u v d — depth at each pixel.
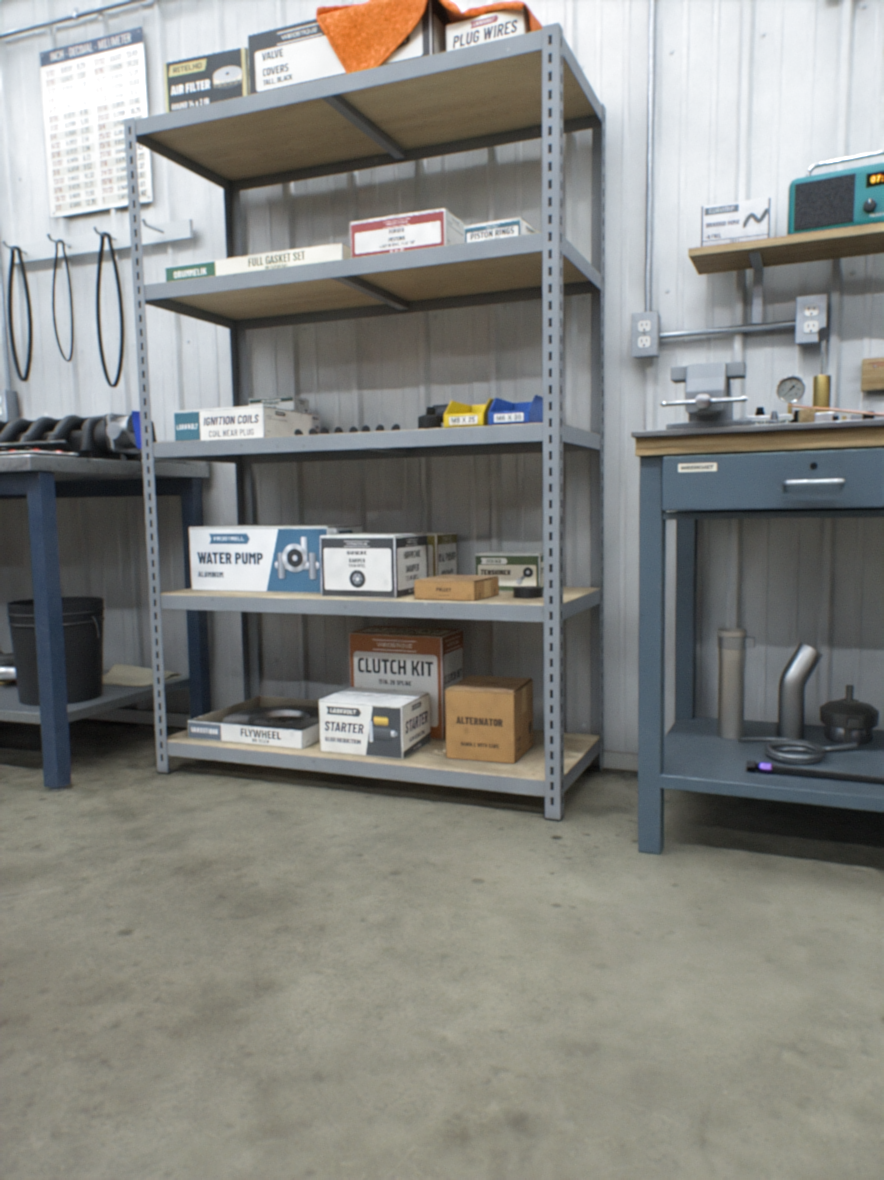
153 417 3.181
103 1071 1.272
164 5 3.000
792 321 2.339
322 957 1.573
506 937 1.633
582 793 2.432
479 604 2.244
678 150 2.439
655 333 2.429
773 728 2.376
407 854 2.026
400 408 2.815
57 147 3.195
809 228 2.205
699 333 2.427
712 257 2.258
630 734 2.639
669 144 2.446
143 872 1.956
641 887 1.836
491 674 2.787
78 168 3.170
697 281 2.451
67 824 2.265
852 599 2.380
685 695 2.481
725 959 1.547
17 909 1.790
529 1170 1.070
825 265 2.331
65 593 3.412
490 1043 1.317
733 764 2.056
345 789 2.498
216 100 2.474
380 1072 1.255
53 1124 1.168
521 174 2.605
